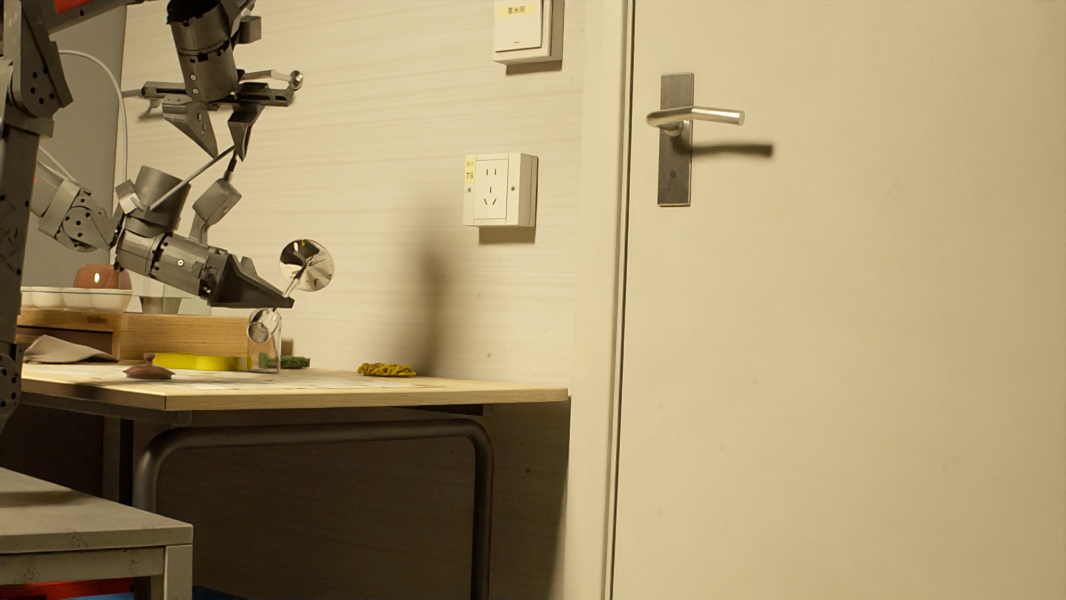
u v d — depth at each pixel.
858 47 1.486
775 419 1.534
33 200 1.553
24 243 1.220
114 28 2.277
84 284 2.030
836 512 1.483
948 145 1.419
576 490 1.675
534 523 1.729
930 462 1.419
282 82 2.042
